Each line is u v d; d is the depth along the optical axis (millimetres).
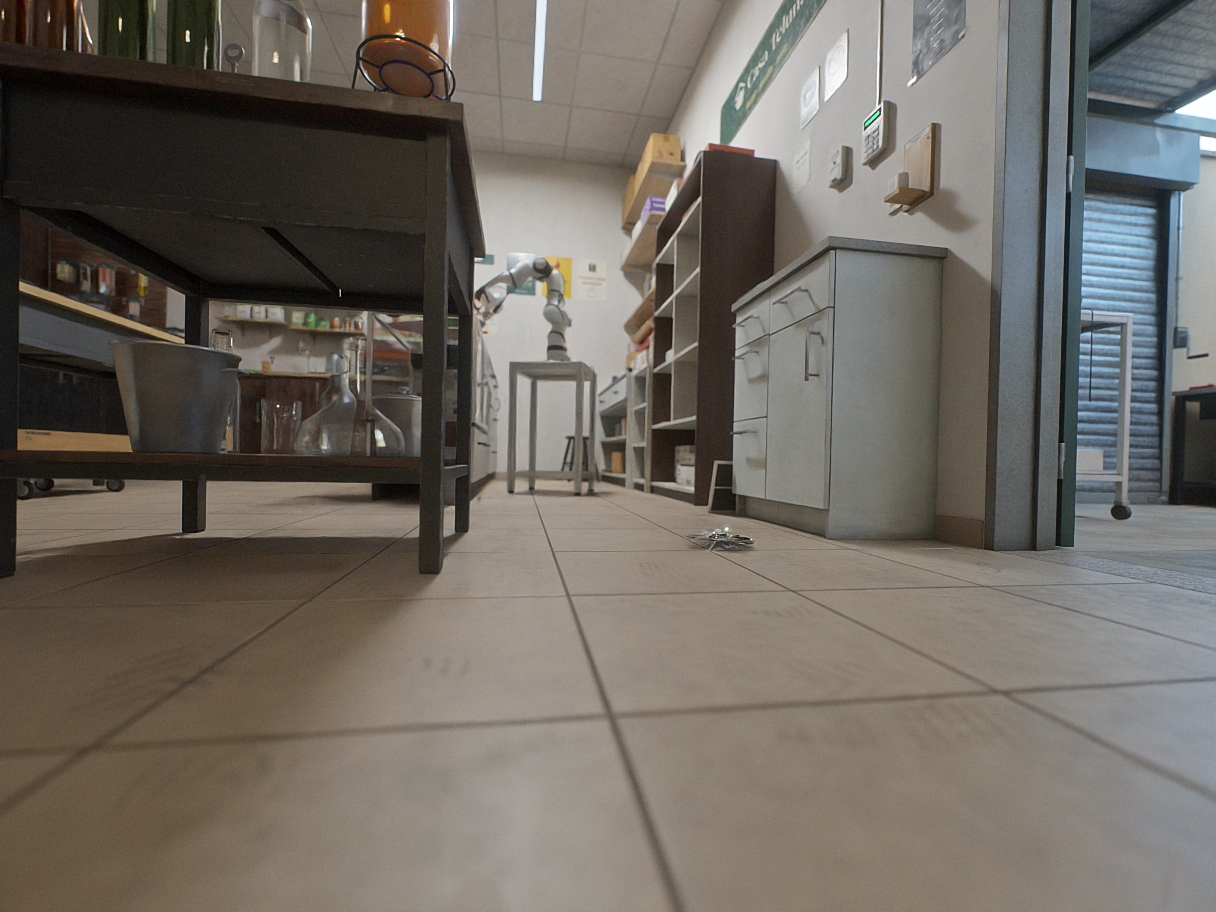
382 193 963
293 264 1250
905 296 1564
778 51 2647
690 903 262
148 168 899
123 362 975
